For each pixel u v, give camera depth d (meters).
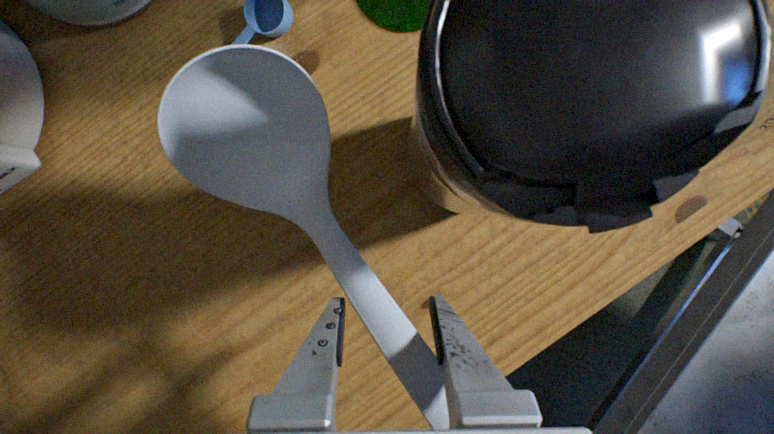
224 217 0.309
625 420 0.457
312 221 0.199
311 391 0.150
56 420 0.319
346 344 0.309
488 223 0.303
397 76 0.301
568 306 0.303
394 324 0.185
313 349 0.168
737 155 0.295
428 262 0.305
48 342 0.317
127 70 0.307
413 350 0.184
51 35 0.308
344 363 0.310
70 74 0.308
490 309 0.305
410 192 0.304
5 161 0.273
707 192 0.297
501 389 0.150
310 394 0.146
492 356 0.306
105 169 0.310
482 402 0.143
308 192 0.205
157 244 0.311
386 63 0.301
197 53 0.305
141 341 0.314
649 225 0.299
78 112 0.309
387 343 0.185
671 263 1.144
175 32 0.305
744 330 0.422
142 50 0.306
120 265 0.313
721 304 0.433
